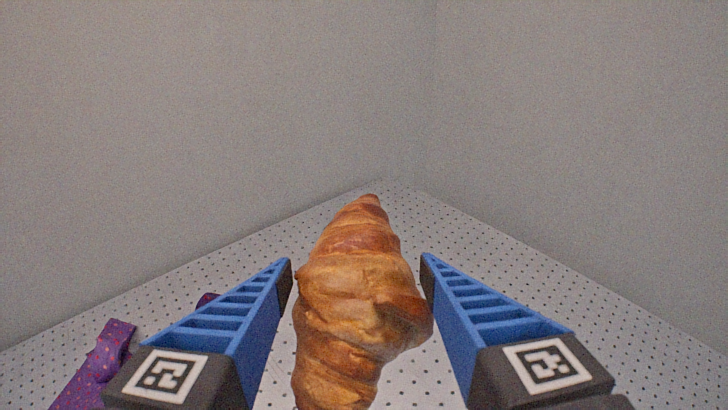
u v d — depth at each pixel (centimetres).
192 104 55.0
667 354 38.9
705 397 30.4
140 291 53.5
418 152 111.8
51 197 41.2
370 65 81.3
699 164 50.6
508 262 62.1
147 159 52.8
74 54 36.0
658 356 39.1
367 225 17.0
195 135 58.0
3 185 33.8
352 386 13.6
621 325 46.0
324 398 13.1
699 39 41.4
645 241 66.6
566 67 68.3
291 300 54.4
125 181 51.0
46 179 39.6
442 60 95.3
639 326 45.1
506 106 85.7
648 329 44.1
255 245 66.9
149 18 42.4
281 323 50.1
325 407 13.0
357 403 13.6
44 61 32.8
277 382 41.0
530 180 88.7
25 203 37.7
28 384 32.0
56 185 41.3
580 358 6.9
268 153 71.8
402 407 38.2
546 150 81.5
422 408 37.9
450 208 79.1
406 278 16.0
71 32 34.1
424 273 15.0
